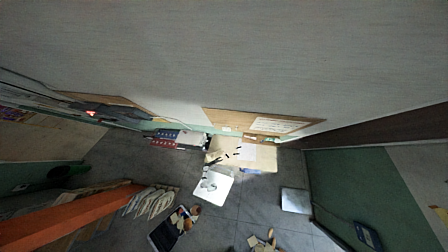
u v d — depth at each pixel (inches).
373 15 7.40
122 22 9.96
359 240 41.71
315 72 12.53
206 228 60.99
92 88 24.70
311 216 63.20
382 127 25.65
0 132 97.27
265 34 9.38
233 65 13.09
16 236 28.18
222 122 36.87
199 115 33.67
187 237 59.12
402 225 32.74
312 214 63.68
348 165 51.02
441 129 22.79
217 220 62.78
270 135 46.75
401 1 6.65
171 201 63.32
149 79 18.27
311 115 23.49
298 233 59.41
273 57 11.39
